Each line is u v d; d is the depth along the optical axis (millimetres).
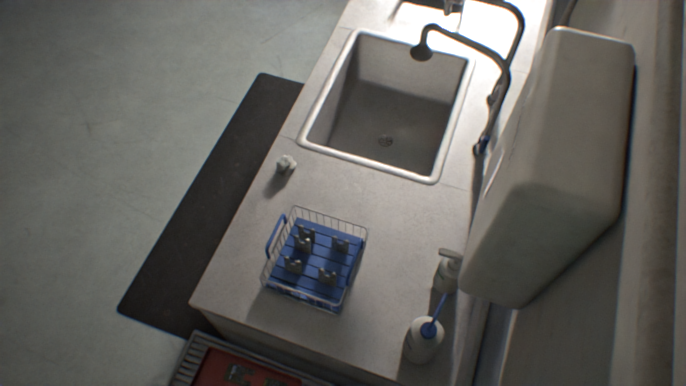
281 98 2690
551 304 652
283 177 1382
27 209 2367
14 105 2693
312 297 1117
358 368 1138
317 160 1410
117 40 2940
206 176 2441
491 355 919
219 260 1258
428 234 1290
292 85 2737
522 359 707
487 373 905
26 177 2458
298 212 1326
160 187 2423
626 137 552
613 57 602
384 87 1832
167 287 2154
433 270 1240
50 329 2076
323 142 1653
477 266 689
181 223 2311
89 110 2671
